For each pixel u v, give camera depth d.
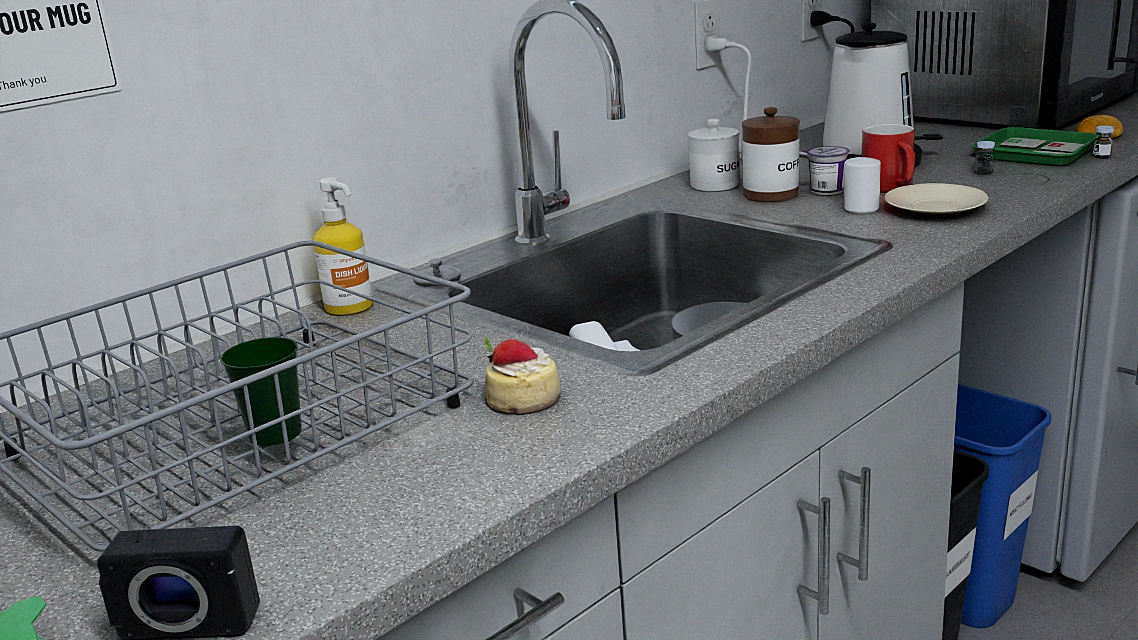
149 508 0.947
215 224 1.361
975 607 2.105
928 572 1.703
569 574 1.073
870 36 1.826
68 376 1.273
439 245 1.623
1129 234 1.902
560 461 1.016
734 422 1.223
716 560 1.259
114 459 0.872
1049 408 2.094
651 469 1.064
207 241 1.359
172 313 1.347
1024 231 1.579
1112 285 1.934
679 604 1.224
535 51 1.674
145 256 1.307
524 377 1.103
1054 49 1.948
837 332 1.262
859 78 1.818
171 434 1.133
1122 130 1.950
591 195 1.832
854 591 1.532
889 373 1.464
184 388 1.240
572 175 1.789
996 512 2.001
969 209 1.575
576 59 1.739
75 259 1.249
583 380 1.178
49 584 0.893
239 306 1.192
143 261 1.306
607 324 1.721
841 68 1.840
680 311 1.633
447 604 0.961
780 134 1.706
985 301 2.118
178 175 1.314
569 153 1.774
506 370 1.109
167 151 1.298
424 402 1.157
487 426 1.094
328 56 1.423
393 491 0.989
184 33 1.282
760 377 1.167
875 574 1.568
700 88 1.973
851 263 1.442
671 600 1.211
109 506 1.004
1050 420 2.026
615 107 1.426
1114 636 2.077
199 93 1.310
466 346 1.291
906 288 1.359
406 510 0.956
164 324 1.343
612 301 1.721
